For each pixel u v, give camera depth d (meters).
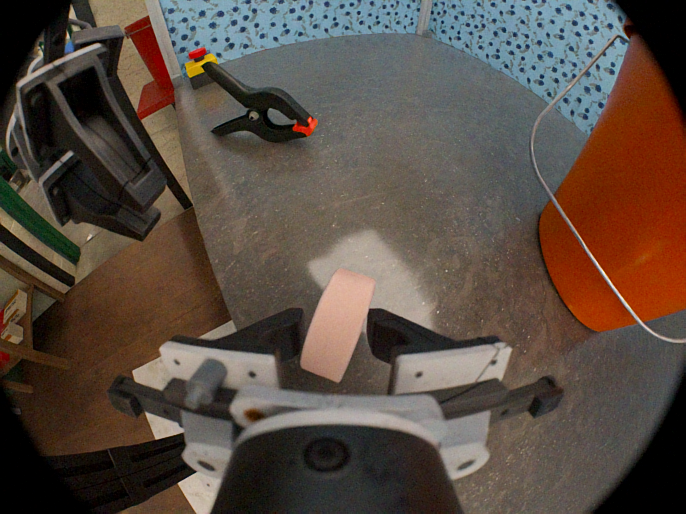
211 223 0.226
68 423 0.538
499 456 0.123
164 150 0.894
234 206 0.237
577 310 0.168
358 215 0.233
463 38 0.564
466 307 0.189
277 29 0.480
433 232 0.225
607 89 0.277
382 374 0.164
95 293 0.952
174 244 1.125
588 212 0.139
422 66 0.457
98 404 0.660
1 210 0.400
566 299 0.178
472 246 0.218
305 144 0.286
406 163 0.272
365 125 0.309
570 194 0.166
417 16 0.608
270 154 0.276
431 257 0.212
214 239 0.217
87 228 1.172
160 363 0.433
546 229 0.207
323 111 0.327
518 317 0.182
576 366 0.152
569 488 0.085
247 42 0.473
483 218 0.236
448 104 0.360
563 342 0.167
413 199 0.245
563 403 0.136
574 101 0.383
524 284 0.198
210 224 0.226
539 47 0.378
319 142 0.288
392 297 0.194
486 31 0.482
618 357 0.147
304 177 0.257
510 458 0.120
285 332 0.115
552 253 0.193
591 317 0.154
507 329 0.178
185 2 0.295
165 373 0.424
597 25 0.190
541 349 0.166
